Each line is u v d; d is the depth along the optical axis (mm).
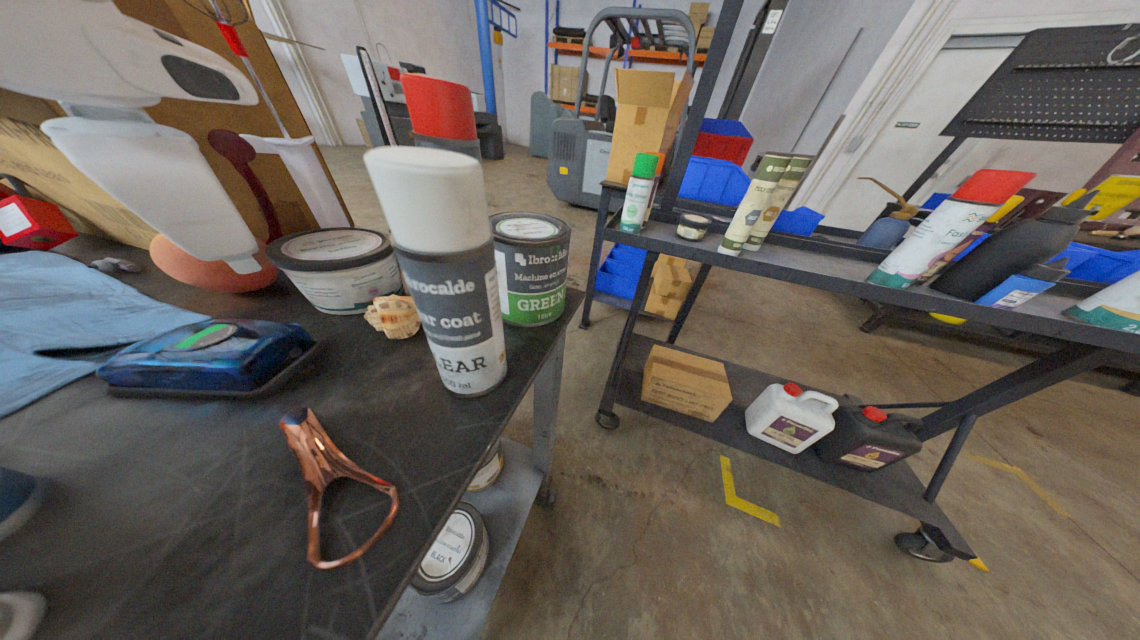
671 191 833
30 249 348
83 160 193
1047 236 538
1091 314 571
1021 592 978
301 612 142
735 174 1082
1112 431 1645
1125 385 2018
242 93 243
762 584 880
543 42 9055
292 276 279
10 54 180
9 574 148
